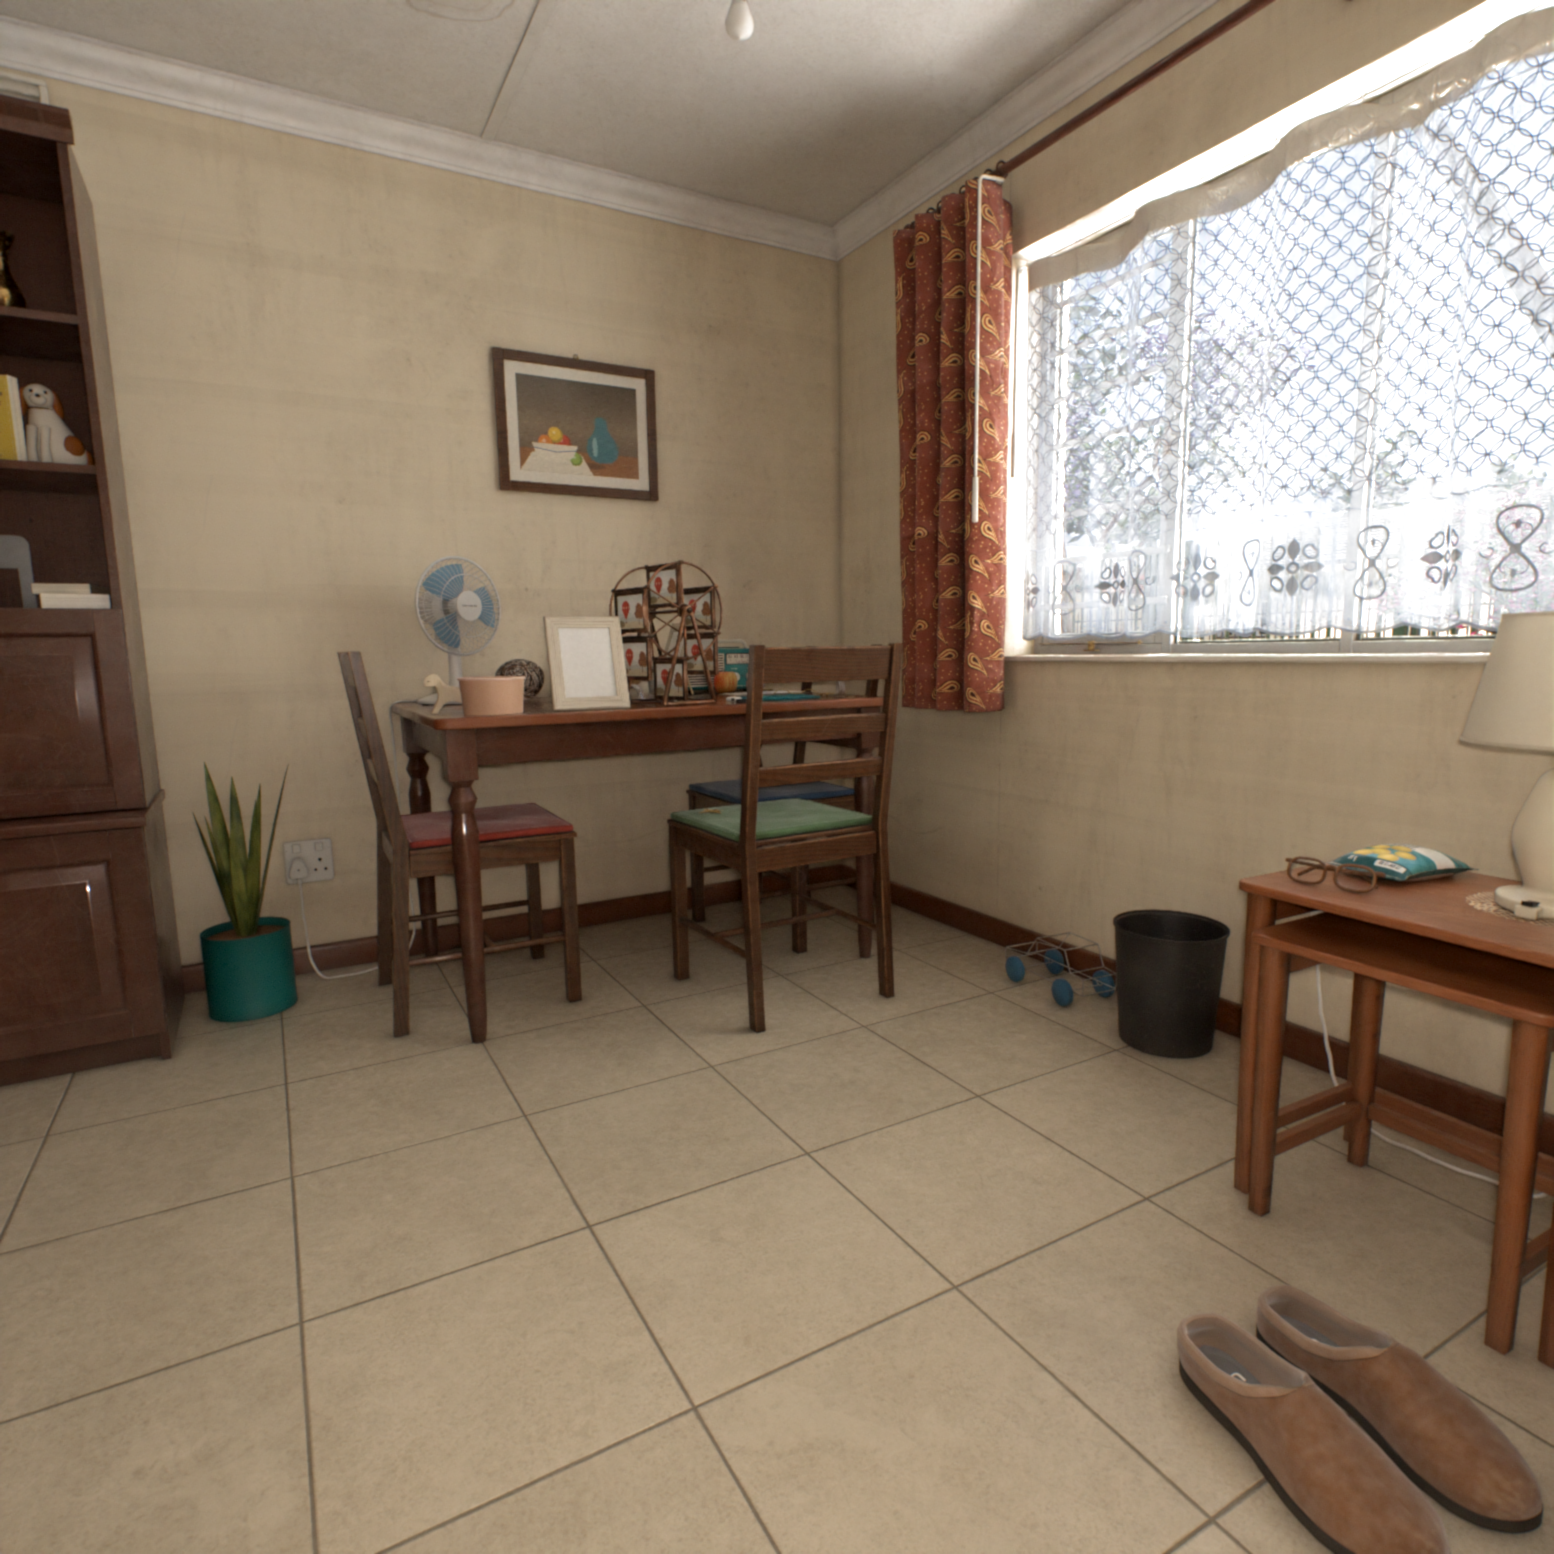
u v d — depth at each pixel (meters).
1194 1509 0.942
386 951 2.469
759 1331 1.198
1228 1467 0.990
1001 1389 1.098
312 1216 1.459
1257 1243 1.357
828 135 2.522
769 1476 0.988
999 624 2.477
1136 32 2.056
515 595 2.757
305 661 2.499
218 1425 1.064
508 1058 2.017
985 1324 1.204
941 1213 1.441
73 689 1.934
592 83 2.275
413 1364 1.151
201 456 2.328
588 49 2.147
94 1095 1.876
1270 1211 1.433
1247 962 1.438
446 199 2.537
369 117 2.379
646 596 2.208
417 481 2.585
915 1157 1.600
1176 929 2.122
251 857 2.260
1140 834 2.264
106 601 2.020
